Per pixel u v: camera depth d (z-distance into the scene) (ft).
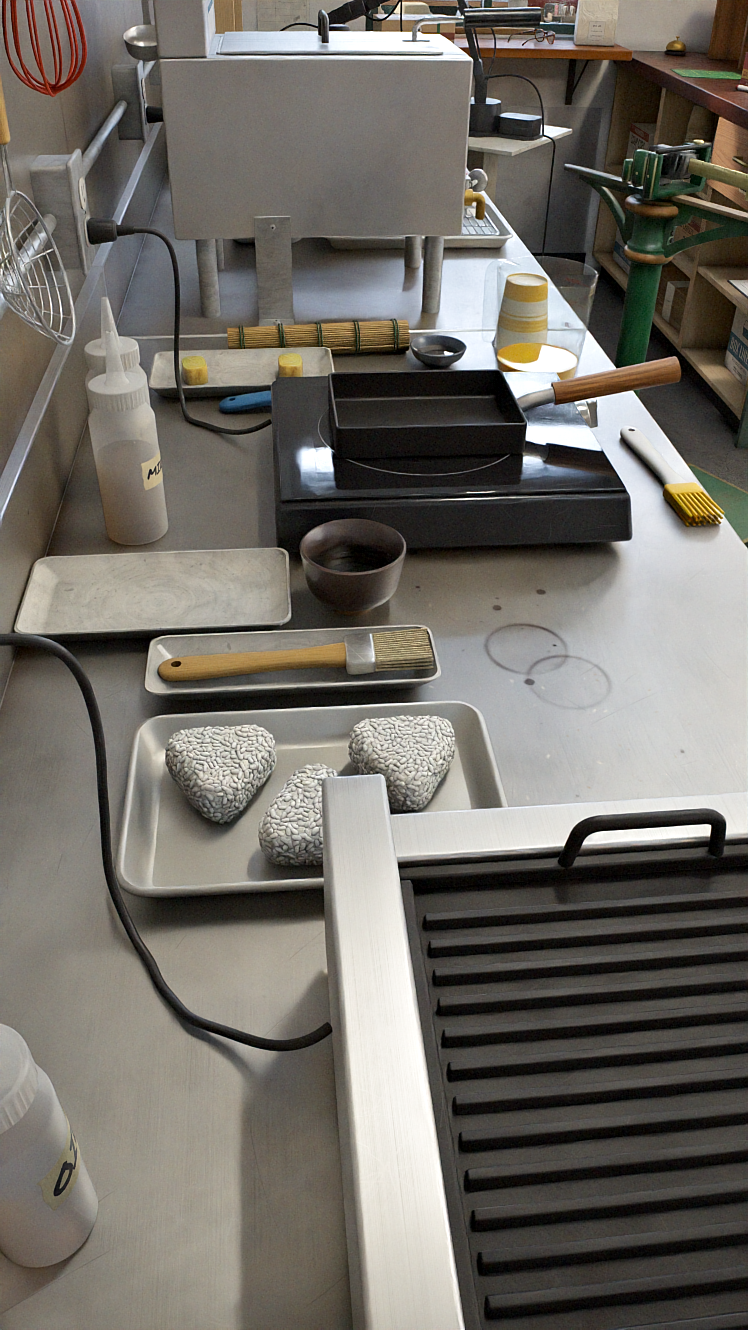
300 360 4.062
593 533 3.080
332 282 5.146
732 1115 1.312
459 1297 1.026
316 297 4.954
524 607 2.884
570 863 1.620
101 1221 1.549
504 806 2.159
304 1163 1.630
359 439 3.083
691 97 10.630
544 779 2.340
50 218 3.259
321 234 4.465
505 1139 1.287
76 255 3.385
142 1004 1.858
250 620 2.775
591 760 2.392
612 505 3.023
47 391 3.234
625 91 13.155
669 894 1.624
